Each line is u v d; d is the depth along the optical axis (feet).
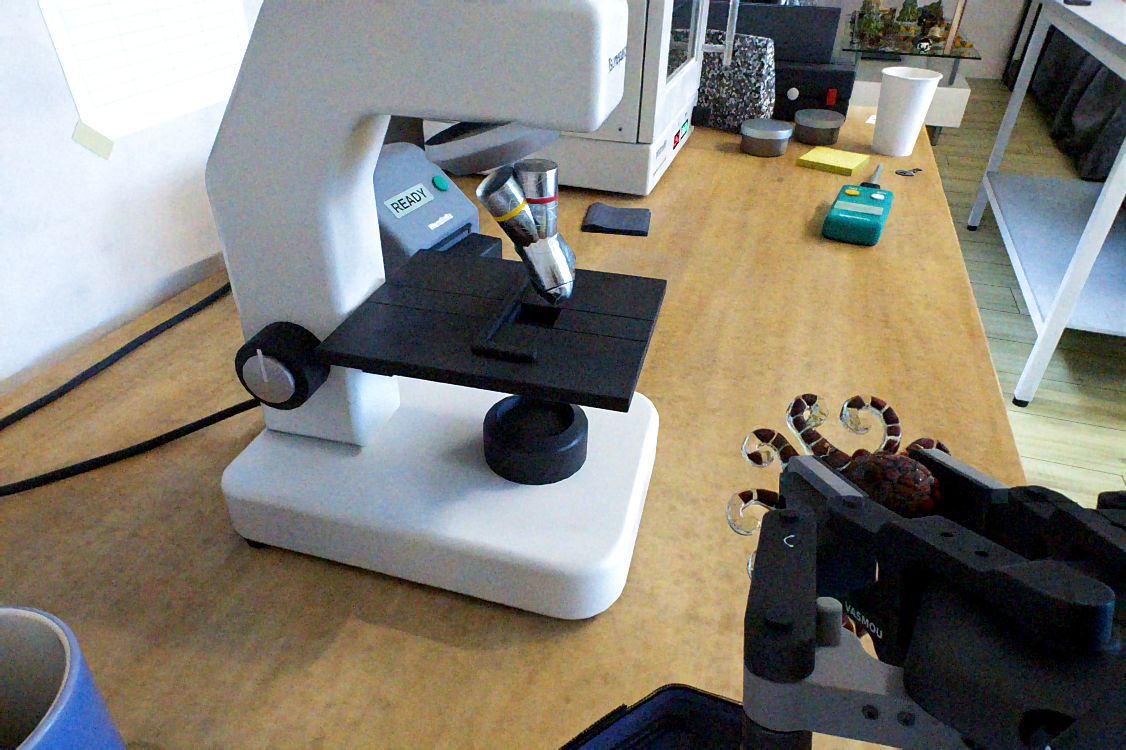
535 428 1.375
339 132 1.080
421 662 1.201
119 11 1.971
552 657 1.214
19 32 1.746
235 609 1.281
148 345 1.993
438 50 0.980
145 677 1.171
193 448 1.638
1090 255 5.439
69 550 1.386
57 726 0.787
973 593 0.454
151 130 2.131
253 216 1.189
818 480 0.671
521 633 1.251
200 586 1.321
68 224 1.944
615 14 0.968
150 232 2.191
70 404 1.764
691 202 3.009
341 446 1.422
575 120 0.984
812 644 0.415
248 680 1.169
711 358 2.004
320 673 1.181
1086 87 12.551
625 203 2.983
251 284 1.263
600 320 1.251
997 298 7.845
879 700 0.403
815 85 3.963
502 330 1.215
